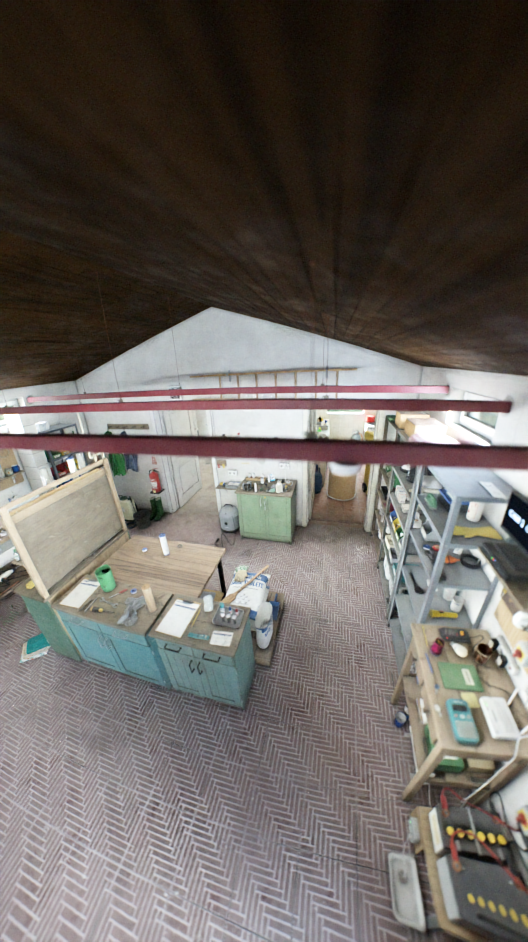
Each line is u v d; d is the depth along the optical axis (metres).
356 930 1.005
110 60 0.214
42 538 2.079
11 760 1.611
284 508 3.836
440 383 2.668
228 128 0.289
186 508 5.223
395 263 0.570
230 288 1.592
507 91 0.162
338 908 1.063
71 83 0.245
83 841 1.273
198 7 0.160
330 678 2.254
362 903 1.072
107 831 1.326
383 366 3.337
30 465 3.633
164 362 3.978
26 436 1.165
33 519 2.004
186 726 1.929
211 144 0.326
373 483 3.939
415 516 2.430
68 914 1.049
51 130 0.338
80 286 1.933
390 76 0.179
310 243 0.602
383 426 3.614
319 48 0.172
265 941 0.989
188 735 1.871
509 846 0.994
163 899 1.095
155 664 2.014
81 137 0.349
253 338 3.566
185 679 2.029
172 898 1.099
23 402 3.654
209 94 0.240
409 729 1.837
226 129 0.291
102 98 0.263
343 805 1.461
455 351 1.431
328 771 1.641
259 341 3.564
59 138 0.357
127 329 3.194
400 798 1.464
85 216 0.751
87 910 1.059
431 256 0.486
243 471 4.377
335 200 0.397
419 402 1.655
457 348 1.336
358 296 0.954
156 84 0.236
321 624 2.777
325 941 0.985
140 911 1.060
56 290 1.847
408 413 2.850
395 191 0.329
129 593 2.204
